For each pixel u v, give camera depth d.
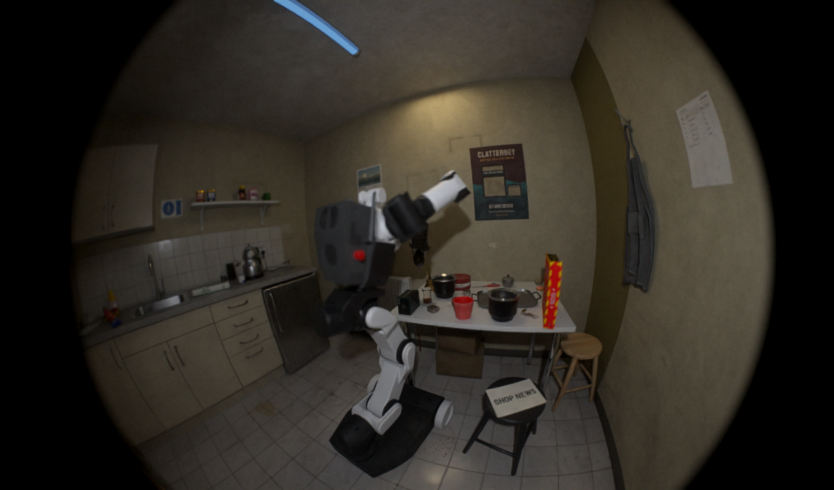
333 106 1.484
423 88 1.393
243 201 1.331
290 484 0.443
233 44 0.399
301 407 1.049
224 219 1.305
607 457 0.393
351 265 0.637
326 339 1.814
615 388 0.640
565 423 0.757
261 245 1.698
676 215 0.359
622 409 0.501
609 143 0.781
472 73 1.172
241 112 1.073
